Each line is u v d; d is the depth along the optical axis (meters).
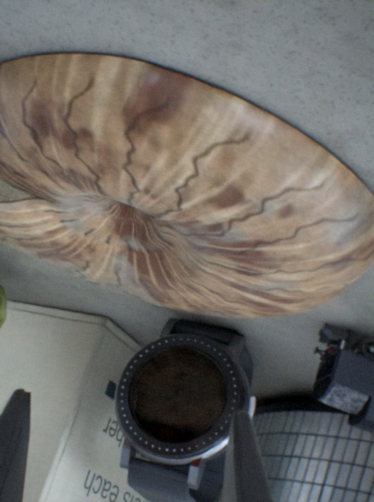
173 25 0.198
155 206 0.237
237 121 0.215
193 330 0.368
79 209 0.268
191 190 0.226
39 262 0.370
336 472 0.376
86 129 0.223
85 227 0.275
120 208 0.269
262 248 0.241
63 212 0.269
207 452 0.344
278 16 0.184
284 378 0.406
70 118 0.224
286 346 0.366
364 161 0.223
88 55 0.218
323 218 0.231
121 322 0.408
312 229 0.233
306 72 0.198
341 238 0.238
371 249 0.250
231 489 0.178
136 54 0.213
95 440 0.409
